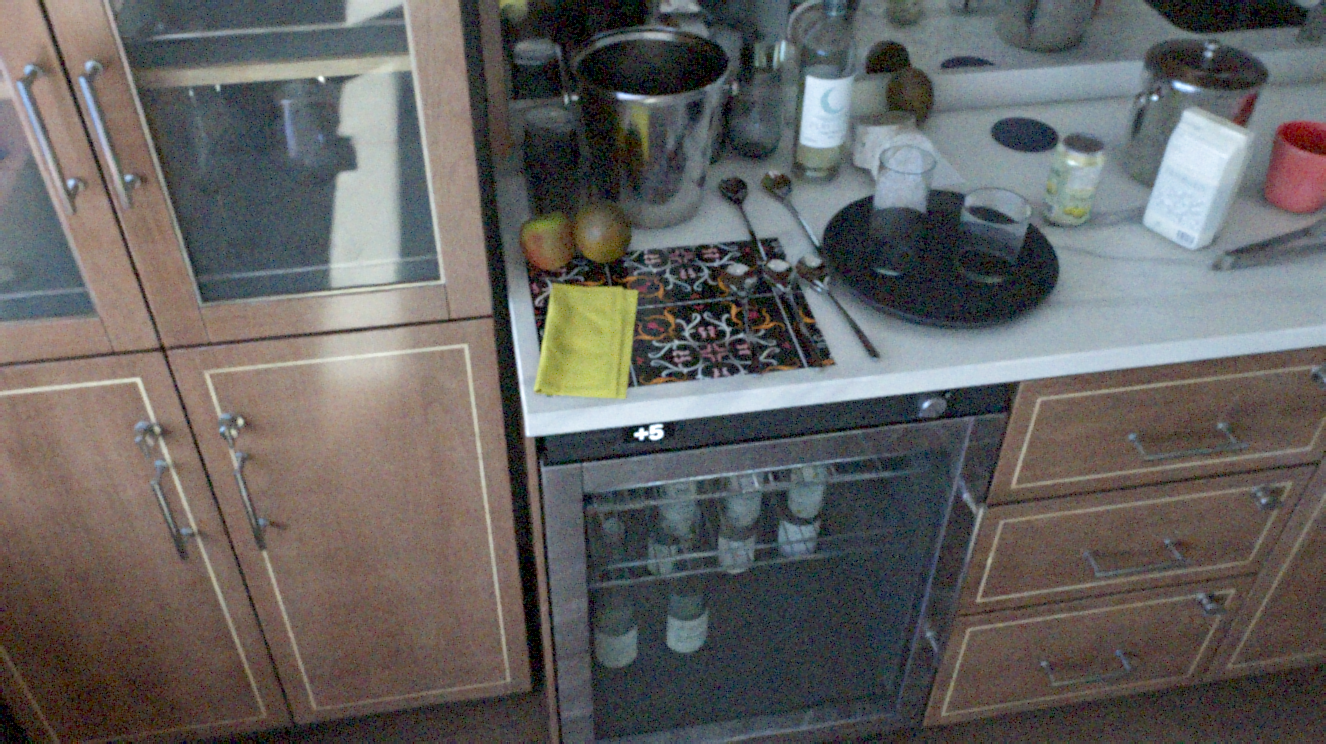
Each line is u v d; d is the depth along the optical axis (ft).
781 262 4.801
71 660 5.509
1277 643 6.298
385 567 5.482
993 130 5.735
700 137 4.796
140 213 4.064
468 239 4.378
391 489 5.157
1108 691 6.306
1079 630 5.849
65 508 4.885
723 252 4.927
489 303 4.590
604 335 4.475
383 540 5.360
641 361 4.370
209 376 4.575
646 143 4.708
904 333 4.526
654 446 4.461
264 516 5.124
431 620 5.797
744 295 4.677
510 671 6.192
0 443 4.603
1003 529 5.185
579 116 5.574
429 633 5.861
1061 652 5.955
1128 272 4.859
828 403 4.480
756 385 4.279
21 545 4.976
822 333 4.520
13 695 5.596
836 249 4.938
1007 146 5.641
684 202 5.003
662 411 4.239
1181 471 5.144
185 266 4.237
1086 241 5.032
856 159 5.407
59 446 4.666
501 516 5.398
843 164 5.505
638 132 4.672
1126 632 5.943
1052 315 4.626
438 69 3.917
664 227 5.074
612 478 4.516
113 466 4.784
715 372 4.327
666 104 4.572
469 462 5.135
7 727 5.848
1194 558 5.613
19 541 4.959
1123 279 4.820
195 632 5.538
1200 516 5.394
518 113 5.506
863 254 4.909
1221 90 4.975
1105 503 5.196
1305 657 6.457
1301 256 4.923
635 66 5.106
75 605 5.272
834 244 4.957
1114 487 5.134
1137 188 5.373
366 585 5.540
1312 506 5.507
